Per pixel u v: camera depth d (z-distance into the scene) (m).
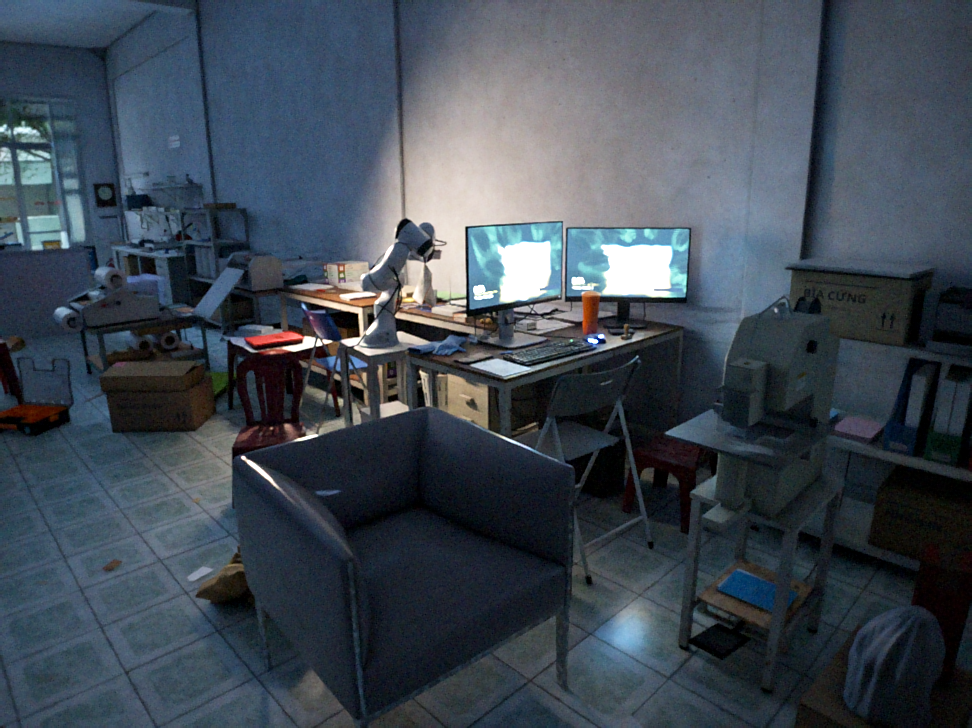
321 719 1.747
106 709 1.761
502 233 2.706
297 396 3.232
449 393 3.903
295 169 5.848
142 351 5.092
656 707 1.778
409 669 1.427
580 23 3.370
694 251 3.160
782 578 1.716
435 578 1.595
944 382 2.131
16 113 9.921
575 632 2.104
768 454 1.545
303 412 3.879
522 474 1.737
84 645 2.024
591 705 1.792
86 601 2.255
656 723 1.722
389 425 2.022
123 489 3.153
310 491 1.786
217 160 7.086
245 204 6.759
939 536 2.217
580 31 3.380
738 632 1.910
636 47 3.164
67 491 3.126
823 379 1.804
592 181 3.518
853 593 2.266
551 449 2.516
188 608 2.229
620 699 1.812
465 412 3.826
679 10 2.963
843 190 2.611
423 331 4.897
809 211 2.727
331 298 4.333
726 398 1.625
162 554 2.572
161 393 3.873
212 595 2.210
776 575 2.099
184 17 7.074
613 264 3.160
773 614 1.755
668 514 2.877
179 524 2.815
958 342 2.155
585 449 2.512
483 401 3.688
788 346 1.622
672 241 3.102
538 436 2.656
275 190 6.206
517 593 1.640
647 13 3.083
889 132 2.444
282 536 1.498
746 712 1.748
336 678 1.402
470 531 1.848
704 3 2.871
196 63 6.951
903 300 2.156
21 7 7.176
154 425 3.926
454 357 2.658
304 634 1.509
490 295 2.723
